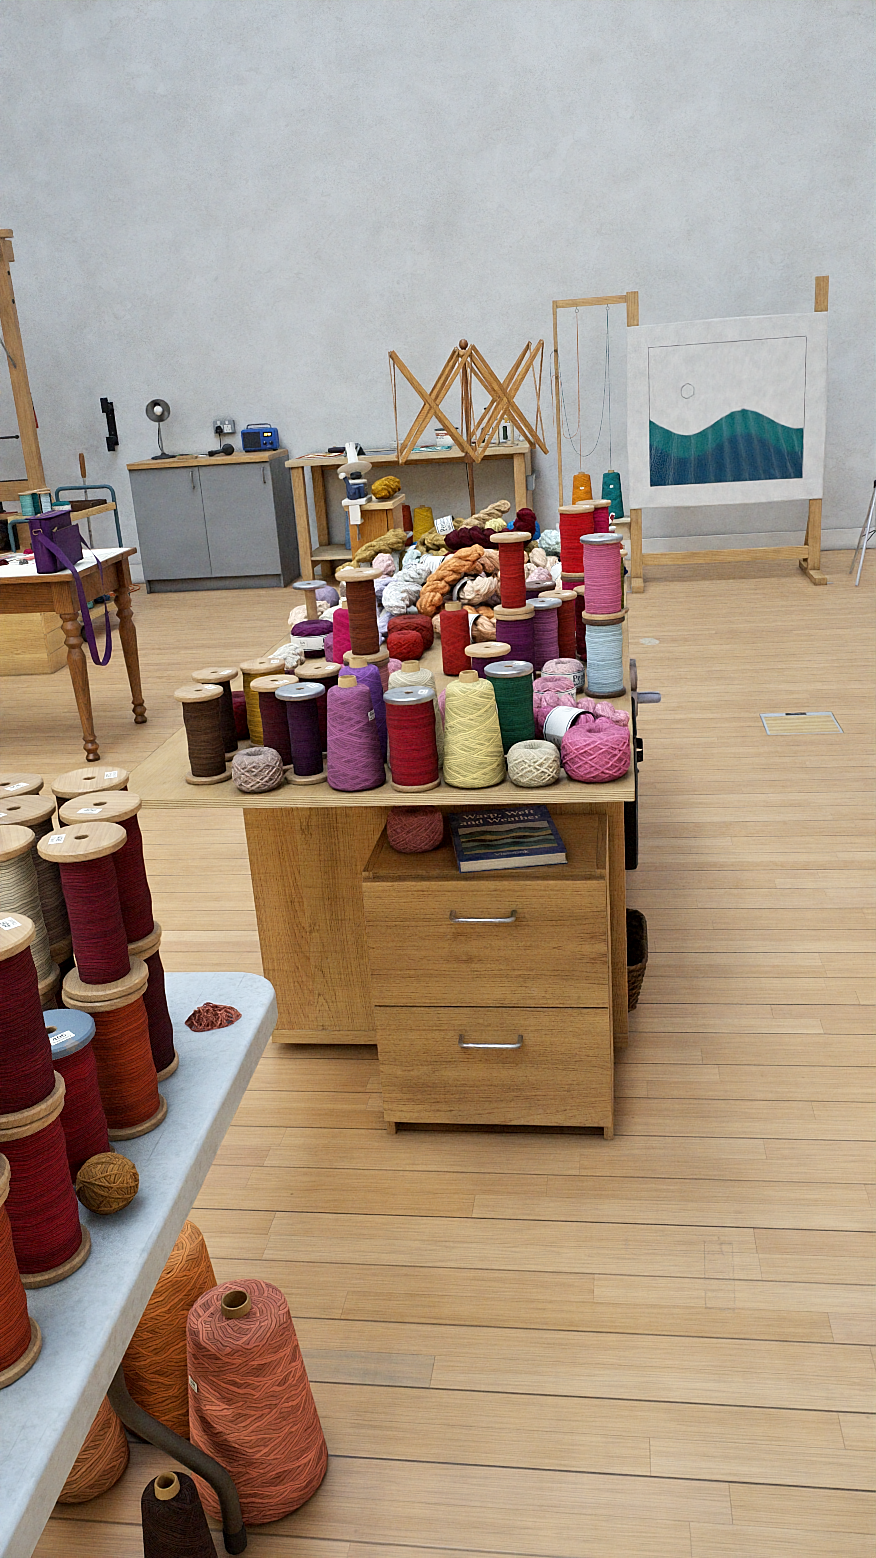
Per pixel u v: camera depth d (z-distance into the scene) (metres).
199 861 3.882
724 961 3.017
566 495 8.654
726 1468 1.665
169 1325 1.725
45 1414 0.886
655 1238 2.102
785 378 7.273
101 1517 1.661
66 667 6.694
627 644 2.766
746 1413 1.747
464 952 2.261
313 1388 1.846
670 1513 1.607
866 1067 2.542
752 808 3.978
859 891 3.337
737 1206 2.164
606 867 2.201
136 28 8.063
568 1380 1.826
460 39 7.822
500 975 2.266
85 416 8.948
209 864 3.852
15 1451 0.857
